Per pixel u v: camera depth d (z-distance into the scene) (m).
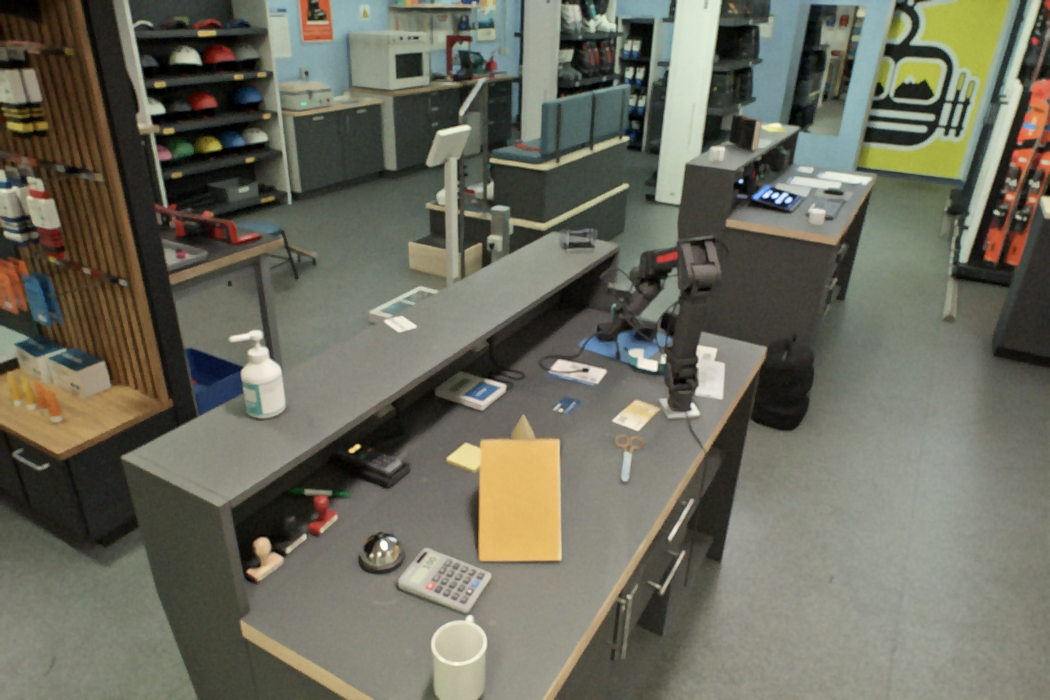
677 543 1.925
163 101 5.705
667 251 1.815
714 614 2.405
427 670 1.149
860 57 8.242
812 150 8.862
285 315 4.499
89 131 2.247
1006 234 5.239
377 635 1.209
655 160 9.090
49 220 2.208
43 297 2.442
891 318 4.716
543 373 2.060
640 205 7.105
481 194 5.449
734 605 2.444
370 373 1.530
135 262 2.413
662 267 1.856
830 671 2.213
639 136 9.823
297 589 1.296
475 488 1.574
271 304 3.118
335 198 7.034
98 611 2.347
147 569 2.520
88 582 2.458
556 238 2.413
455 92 8.293
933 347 4.333
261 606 1.258
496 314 1.829
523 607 1.272
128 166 2.304
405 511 1.498
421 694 1.109
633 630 2.209
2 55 2.021
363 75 7.515
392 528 1.450
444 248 5.099
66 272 2.658
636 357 2.070
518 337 2.271
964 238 5.793
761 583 2.539
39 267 2.735
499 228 4.576
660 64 6.728
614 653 1.601
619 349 2.208
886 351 4.265
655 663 2.222
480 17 9.375
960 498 3.009
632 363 2.085
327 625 1.225
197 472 1.204
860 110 8.440
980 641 2.333
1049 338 4.019
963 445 3.373
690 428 1.807
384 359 1.590
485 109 4.813
